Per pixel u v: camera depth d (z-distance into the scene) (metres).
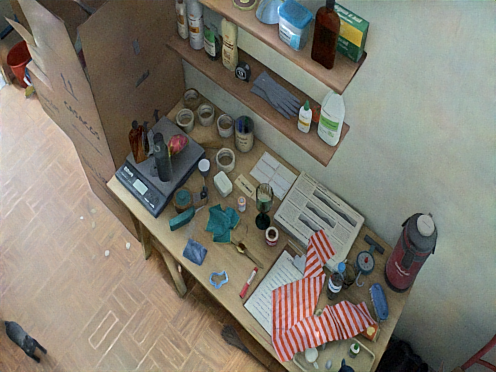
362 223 1.962
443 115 1.394
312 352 1.716
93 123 2.100
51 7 2.060
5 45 3.385
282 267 1.908
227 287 1.874
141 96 2.189
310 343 1.690
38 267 2.740
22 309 2.601
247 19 1.571
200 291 2.660
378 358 1.711
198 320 2.574
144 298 2.642
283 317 1.799
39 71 2.838
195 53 1.973
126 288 2.673
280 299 1.836
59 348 2.488
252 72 1.908
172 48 1.995
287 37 1.475
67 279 2.701
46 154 3.179
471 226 1.560
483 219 1.495
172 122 2.235
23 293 2.652
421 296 2.043
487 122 1.271
